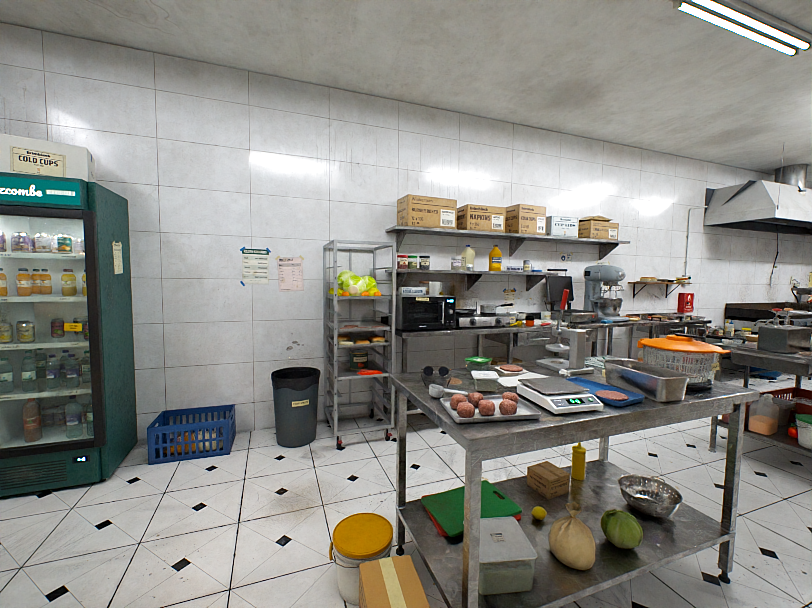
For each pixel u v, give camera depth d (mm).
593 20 2307
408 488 2303
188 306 2896
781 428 2733
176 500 2150
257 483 2337
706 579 1628
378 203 3389
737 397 1481
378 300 3455
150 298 2801
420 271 3217
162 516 2006
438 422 1219
